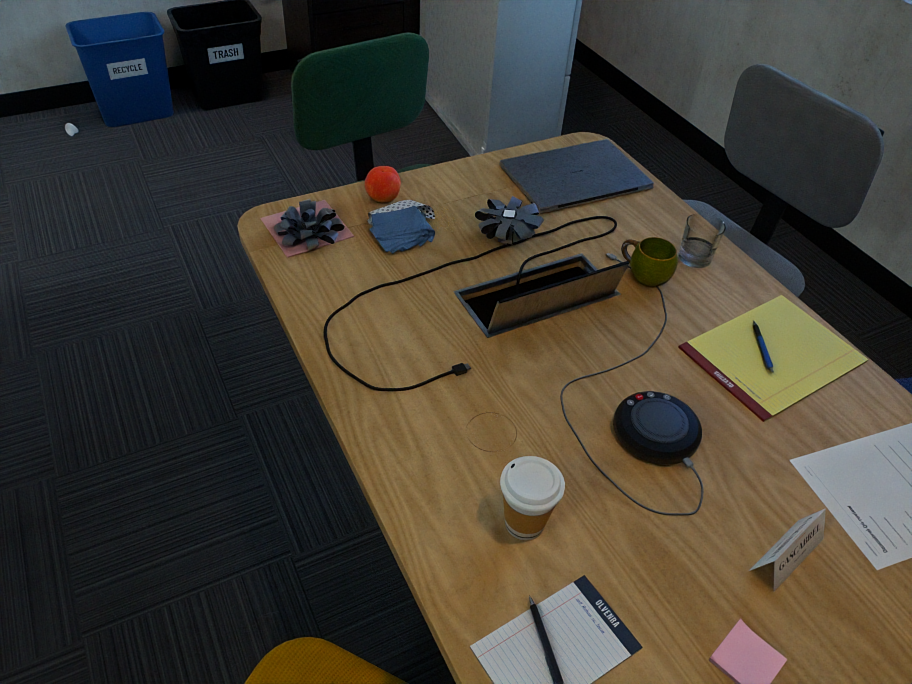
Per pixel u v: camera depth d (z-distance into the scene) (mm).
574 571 1147
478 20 2969
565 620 1087
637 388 1414
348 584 1906
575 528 1199
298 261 1622
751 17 2961
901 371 2529
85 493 2052
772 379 1440
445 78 3420
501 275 1623
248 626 1819
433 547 1163
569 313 1549
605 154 1953
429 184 1849
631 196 1856
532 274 1646
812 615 1116
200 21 3426
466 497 1229
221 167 3176
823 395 1424
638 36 3569
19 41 3208
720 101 3229
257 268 1600
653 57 3519
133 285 2641
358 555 1963
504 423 1340
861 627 1106
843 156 1813
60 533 1965
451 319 1520
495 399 1378
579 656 1052
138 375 2354
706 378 1440
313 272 1600
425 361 1436
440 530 1185
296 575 1916
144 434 2198
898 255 2692
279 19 3640
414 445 1297
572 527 1200
